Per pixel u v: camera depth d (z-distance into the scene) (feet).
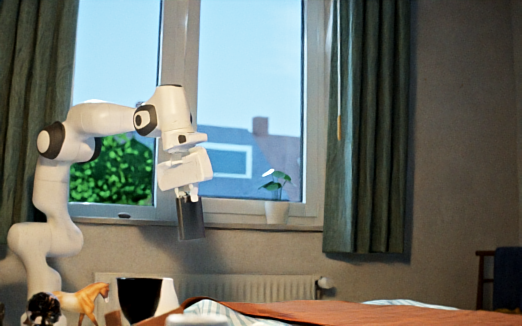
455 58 12.817
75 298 6.043
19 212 9.244
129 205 10.541
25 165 8.993
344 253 11.499
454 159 12.569
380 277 11.723
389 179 11.225
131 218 10.531
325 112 11.959
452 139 12.596
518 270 11.486
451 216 12.421
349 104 11.114
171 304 6.111
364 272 11.612
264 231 10.988
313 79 11.894
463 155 12.661
